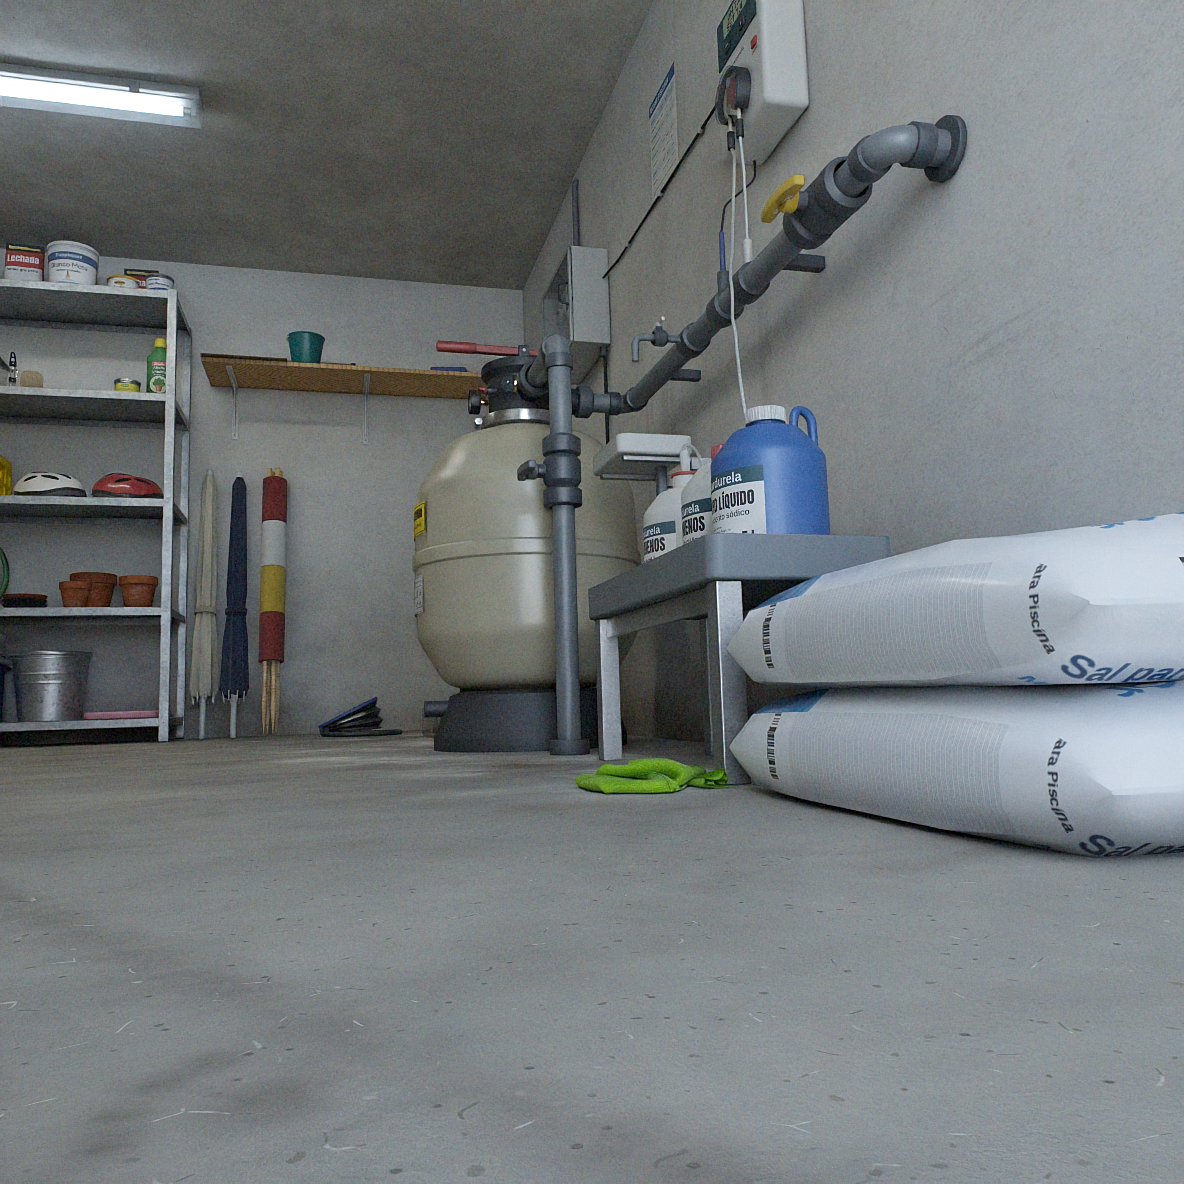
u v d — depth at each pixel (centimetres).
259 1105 27.7
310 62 291.9
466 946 45.1
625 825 86.2
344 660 417.8
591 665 225.8
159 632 400.3
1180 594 60.1
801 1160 23.5
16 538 390.7
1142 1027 31.9
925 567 76.2
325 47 285.5
